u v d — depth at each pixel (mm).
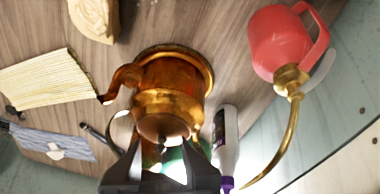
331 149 270
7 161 656
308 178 296
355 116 244
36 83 407
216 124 424
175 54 349
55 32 331
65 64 367
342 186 236
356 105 246
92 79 406
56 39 341
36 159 684
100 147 585
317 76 212
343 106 267
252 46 282
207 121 485
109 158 627
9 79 396
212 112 463
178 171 475
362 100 238
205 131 511
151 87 309
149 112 307
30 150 639
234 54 359
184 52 347
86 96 422
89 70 390
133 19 318
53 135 551
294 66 238
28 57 367
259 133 462
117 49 357
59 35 336
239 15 310
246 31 328
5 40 337
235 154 377
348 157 240
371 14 241
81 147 585
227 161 373
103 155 616
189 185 204
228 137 391
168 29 330
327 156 275
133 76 329
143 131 324
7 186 610
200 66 365
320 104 310
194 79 342
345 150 247
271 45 254
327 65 206
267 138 428
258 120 480
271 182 378
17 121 483
